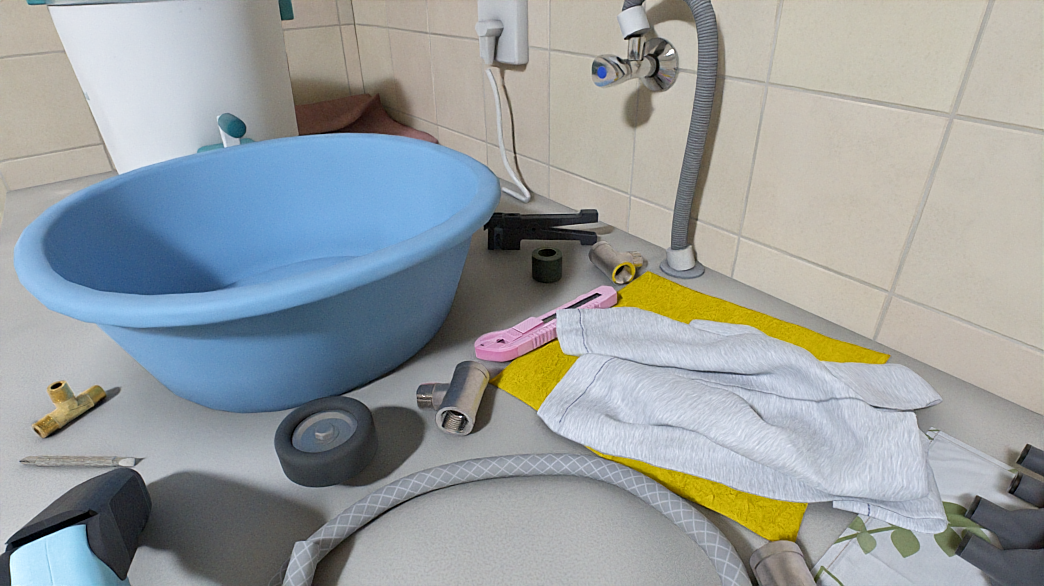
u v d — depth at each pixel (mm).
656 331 479
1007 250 391
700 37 483
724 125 540
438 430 401
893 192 440
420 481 345
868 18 412
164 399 431
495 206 444
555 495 350
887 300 472
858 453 338
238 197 587
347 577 303
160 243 531
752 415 357
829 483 333
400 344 439
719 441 357
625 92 624
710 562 308
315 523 333
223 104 653
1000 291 402
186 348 346
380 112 1101
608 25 611
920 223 431
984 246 401
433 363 469
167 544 320
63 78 858
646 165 636
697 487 352
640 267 598
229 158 576
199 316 306
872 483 320
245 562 310
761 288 568
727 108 532
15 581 199
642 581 299
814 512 335
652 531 327
